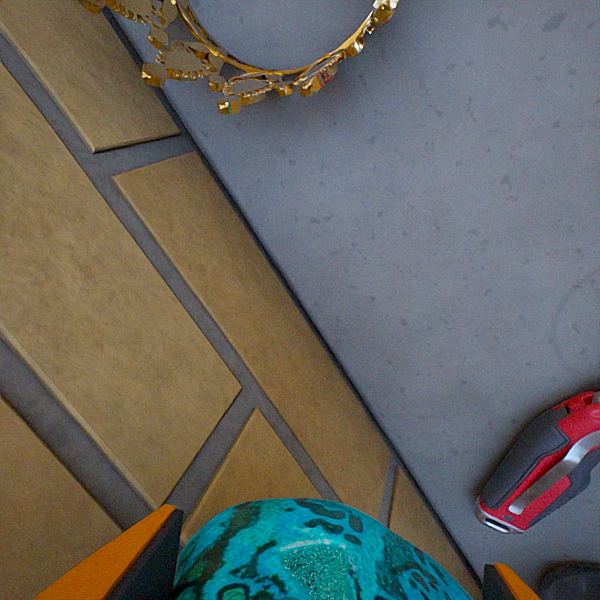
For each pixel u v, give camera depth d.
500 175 0.188
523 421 0.238
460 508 0.281
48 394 0.124
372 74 0.187
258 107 0.208
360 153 0.203
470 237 0.204
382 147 0.198
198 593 0.082
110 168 0.179
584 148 0.174
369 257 0.224
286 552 0.087
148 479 0.136
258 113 0.210
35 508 0.109
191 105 0.219
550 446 0.215
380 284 0.229
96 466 0.127
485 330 0.222
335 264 0.232
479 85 0.176
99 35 0.202
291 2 0.184
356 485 0.232
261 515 0.101
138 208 0.180
